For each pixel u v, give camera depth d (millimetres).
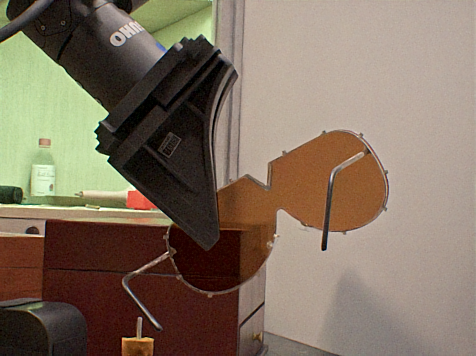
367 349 1160
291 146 1371
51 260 979
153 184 630
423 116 1076
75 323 851
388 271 1126
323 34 1299
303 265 1321
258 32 1493
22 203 1981
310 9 1337
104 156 2344
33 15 550
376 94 1169
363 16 1205
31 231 1687
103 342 969
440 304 1030
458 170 1012
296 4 1378
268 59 1455
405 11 1119
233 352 951
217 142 1528
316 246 1290
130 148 614
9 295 1155
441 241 1034
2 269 1147
